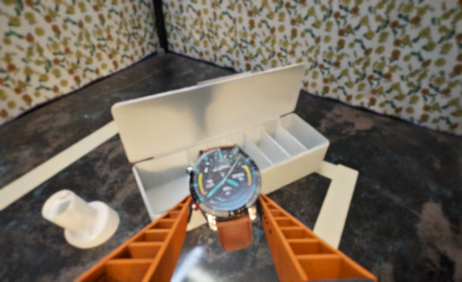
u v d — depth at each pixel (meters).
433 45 0.522
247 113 0.443
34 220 0.379
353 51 0.604
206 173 0.154
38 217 0.383
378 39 0.555
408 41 0.536
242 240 0.160
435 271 0.354
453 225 0.412
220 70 0.792
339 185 0.463
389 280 0.341
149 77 0.733
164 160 0.405
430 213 0.427
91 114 0.584
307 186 0.457
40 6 0.525
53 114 0.577
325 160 0.511
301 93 0.711
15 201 0.402
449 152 0.551
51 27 0.556
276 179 0.422
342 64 0.630
